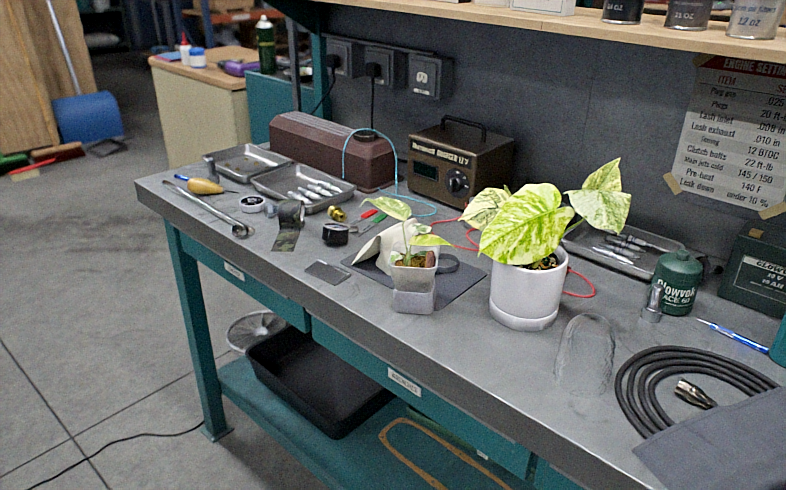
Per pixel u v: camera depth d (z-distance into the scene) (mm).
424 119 1538
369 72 1492
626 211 847
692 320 951
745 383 810
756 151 1021
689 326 936
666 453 692
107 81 6035
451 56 1407
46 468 1711
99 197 3434
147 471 1707
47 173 3751
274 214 1274
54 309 2420
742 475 658
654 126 1130
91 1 7175
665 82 1088
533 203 879
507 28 1277
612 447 709
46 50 4144
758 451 696
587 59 1176
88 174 3751
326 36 1654
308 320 1178
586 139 1239
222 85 2278
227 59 2559
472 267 1085
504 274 887
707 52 801
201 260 1420
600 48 1150
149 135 4483
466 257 1122
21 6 3625
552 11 1017
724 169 1068
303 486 1673
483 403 809
